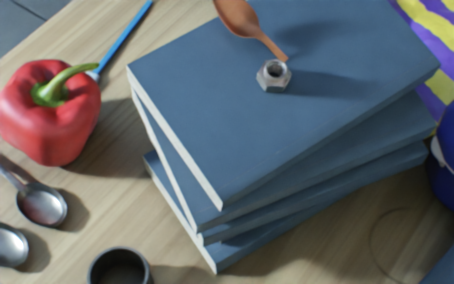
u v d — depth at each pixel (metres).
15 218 0.508
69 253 0.491
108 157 0.539
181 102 0.406
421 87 0.573
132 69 0.412
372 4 0.447
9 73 0.592
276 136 0.402
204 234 0.434
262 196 0.407
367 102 0.416
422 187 0.520
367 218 0.505
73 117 0.486
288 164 0.404
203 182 0.397
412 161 0.474
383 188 0.520
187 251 0.491
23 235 0.490
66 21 0.629
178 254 0.489
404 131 0.434
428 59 0.433
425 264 0.483
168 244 0.494
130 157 0.539
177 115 0.402
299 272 0.480
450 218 0.504
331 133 0.407
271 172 0.394
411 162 0.475
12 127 0.485
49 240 0.497
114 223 0.505
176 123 0.400
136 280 0.478
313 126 0.406
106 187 0.523
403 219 0.504
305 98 0.414
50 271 0.483
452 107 0.476
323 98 0.415
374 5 0.447
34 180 0.528
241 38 0.428
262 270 0.482
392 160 0.468
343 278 0.477
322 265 0.483
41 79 0.504
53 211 0.509
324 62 0.425
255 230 0.478
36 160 0.506
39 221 0.502
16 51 0.608
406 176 0.526
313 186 0.455
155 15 0.632
